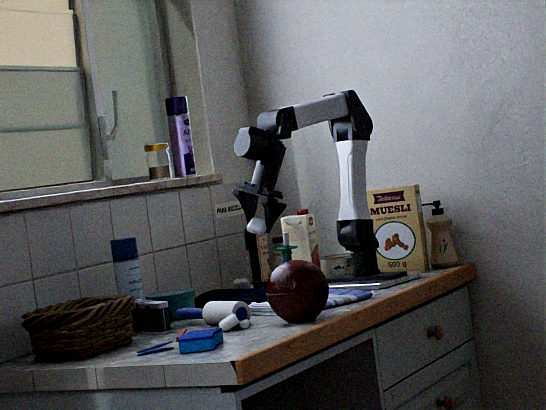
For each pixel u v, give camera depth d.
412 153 3.138
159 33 3.182
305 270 2.349
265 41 3.319
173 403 2.069
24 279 2.444
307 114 2.756
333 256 3.174
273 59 3.312
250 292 2.916
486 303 3.077
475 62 3.034
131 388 2.110
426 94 3.105
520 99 2.986
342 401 2.575
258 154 2.649
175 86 3.203
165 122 3.193
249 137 2.631
